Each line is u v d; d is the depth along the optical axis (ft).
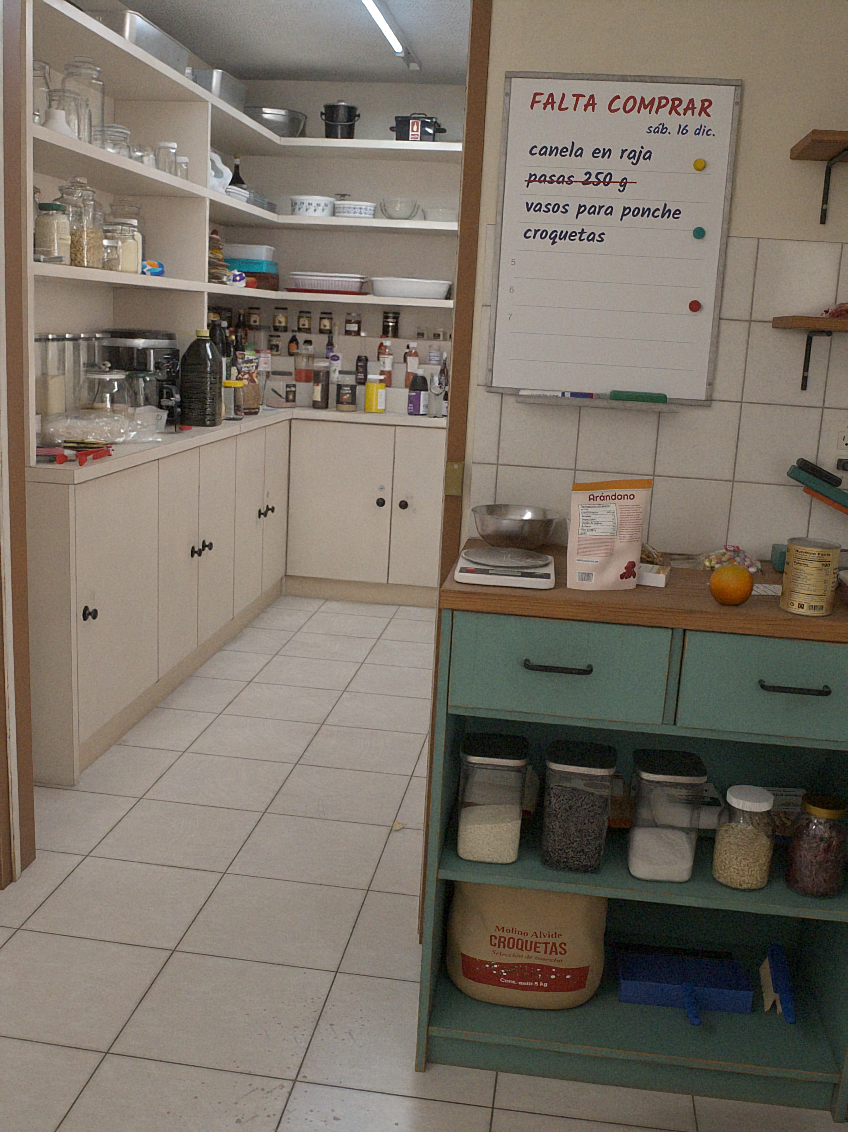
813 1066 6.261
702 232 6.581
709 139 6.518
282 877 8.720
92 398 13.495
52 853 8.872
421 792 10.458
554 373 6.919
